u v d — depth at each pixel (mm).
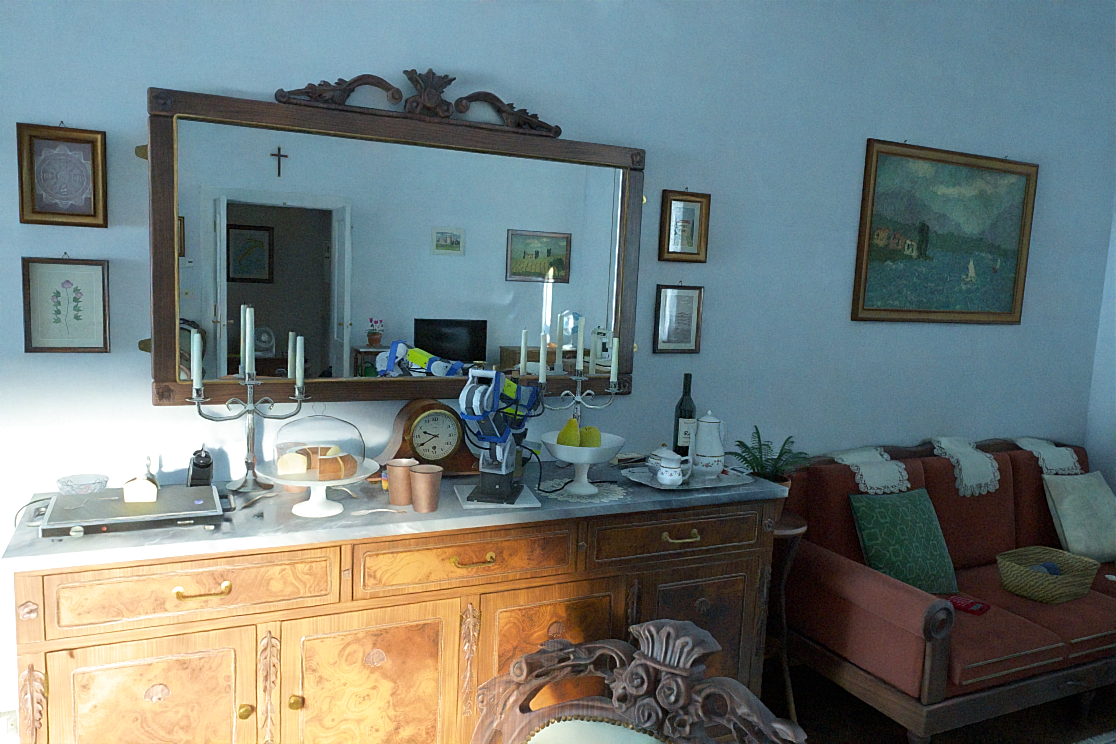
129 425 2197
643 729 1082
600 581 2312
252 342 2205
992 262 3562
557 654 1163
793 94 2994
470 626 2144
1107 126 3784
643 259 2813
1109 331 3909
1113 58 3739
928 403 3515
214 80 2175
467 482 2418
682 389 2955
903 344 3404
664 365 2908
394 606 2057
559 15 2566
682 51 2772
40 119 2022
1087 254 3845
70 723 1772
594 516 2275
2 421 2071
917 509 3039
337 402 2428
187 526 1850
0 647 2135
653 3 2701
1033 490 3518
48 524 1738
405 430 2366
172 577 1818
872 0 3094
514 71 2527
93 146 2063
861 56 3107
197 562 1840
